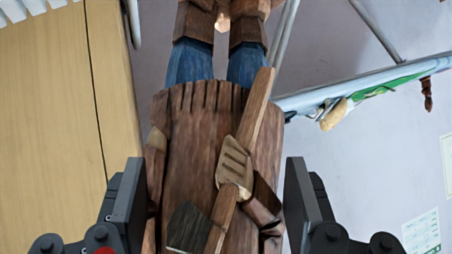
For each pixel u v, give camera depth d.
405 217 1.282
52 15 0.544
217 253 0.139
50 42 0.539
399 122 1.315
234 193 0.147
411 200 1.294
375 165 1.277
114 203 0.135
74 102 0.538
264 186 0.157
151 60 1.170
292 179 0.144
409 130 1.321
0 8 0.407
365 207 1.253
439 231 1.307
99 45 0.553
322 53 1.280
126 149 0.546
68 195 0.523
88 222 0.524
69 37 0.546
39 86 0.530
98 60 0.551
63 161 0.526
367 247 0.118
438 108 1.362
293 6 0.991
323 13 1.298
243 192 0.149
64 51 0.542
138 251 0.137
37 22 0.538
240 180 0.149
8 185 0.505
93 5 0.558
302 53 1.266
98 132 0.541
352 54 1.303
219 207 0.144
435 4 1.419
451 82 1.392
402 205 1.284
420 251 1.281
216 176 0.147
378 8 1.349
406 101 1.331
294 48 1.262
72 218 0.520
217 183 0.150
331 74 1.278
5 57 0.522
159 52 1.177
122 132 0.547
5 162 0.507
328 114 0.900
